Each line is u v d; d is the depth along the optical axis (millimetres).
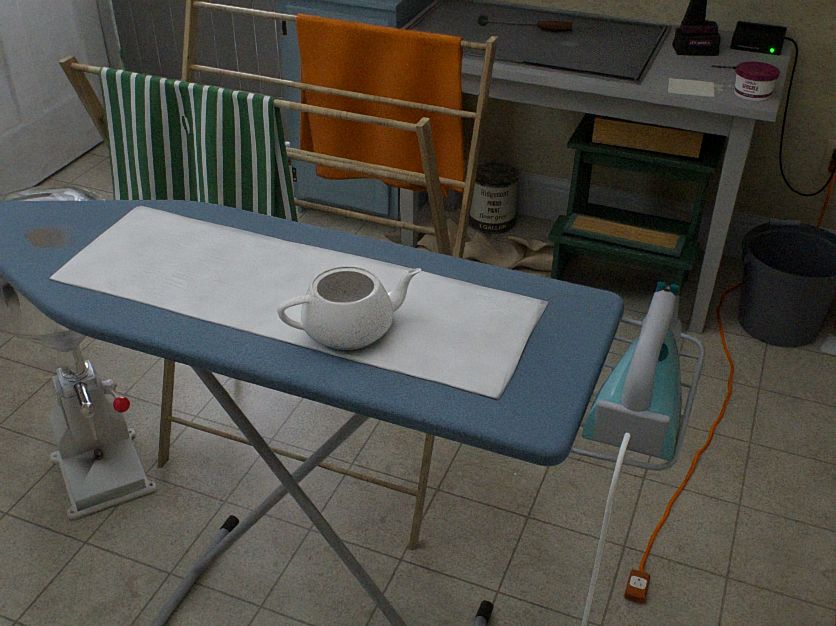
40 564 2093
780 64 2531
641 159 2634
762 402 2538
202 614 1990
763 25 2631
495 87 2597
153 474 2315
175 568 2086
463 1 2932
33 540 2148
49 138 3483
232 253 1500
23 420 2470
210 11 3565
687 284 2990
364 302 1259
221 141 1676
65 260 1488
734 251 3108
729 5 2701
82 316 1369
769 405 2529
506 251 3038
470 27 2752
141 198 1833
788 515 2217
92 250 1505
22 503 2238
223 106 1640
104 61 3668
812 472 2329
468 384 1246
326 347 1310
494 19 2809
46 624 1968
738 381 2608
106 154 3703
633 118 2495
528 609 2003
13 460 2352
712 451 2387
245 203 1756
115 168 1834
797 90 2761
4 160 3300
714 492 2275
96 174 3569
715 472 2328
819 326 2715
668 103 2370
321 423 2465
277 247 1515
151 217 1589
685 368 2653
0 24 3143
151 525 2185
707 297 2701
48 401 2530
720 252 2603
